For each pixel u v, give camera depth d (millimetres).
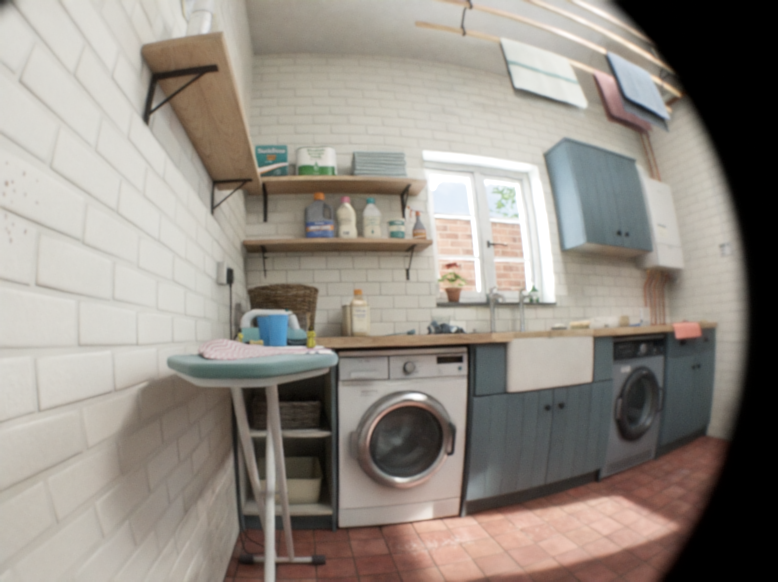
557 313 2327
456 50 2219
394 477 1680
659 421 1748
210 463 1270
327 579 1271
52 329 432
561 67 1265
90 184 514
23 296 368
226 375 521
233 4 1471
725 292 1624
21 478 327
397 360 1738
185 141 1004
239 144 1095
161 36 701
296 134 2359
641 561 844
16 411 339
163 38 716
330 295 2309
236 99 844
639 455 1739
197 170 1164
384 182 2141
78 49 393
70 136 434
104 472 538
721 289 1670
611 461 1736
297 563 1401
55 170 413
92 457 508
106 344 591
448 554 1367
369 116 2373
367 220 2209
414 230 2198
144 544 641
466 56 2270
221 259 1588
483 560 1263
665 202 2088
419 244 2134
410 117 2375
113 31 480
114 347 626
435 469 1676
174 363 624
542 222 2417
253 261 2311
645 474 1591
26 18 255
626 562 890
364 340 1681
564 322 2325
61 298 458
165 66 672
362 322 1839
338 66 2387
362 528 1712
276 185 2182
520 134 2390
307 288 1799
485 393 1705
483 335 1689
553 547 1212
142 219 740
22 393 355
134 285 714
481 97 2395
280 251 2301
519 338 2150
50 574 328
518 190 2555
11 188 325
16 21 239
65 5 318
